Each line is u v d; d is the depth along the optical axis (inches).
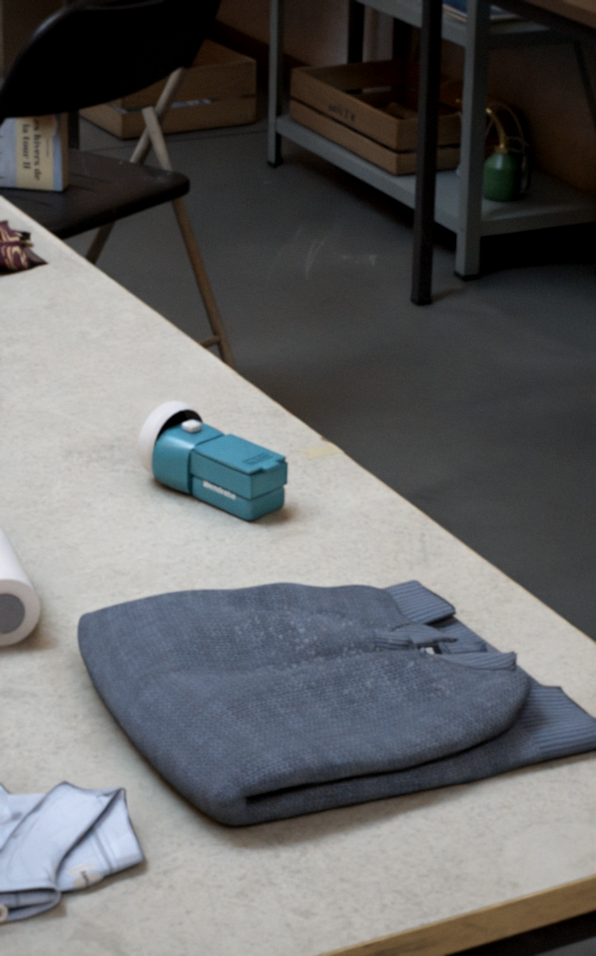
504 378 164.01
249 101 223.65
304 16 233.81
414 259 176.66
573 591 133.43
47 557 68.96
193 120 221.50
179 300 177.54
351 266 185.83
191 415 74.87
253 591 63.13
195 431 73.12
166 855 54.41
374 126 194.32
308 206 200.45
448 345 169.82
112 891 52.96
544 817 56.29
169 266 184.91
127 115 217.93
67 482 73.98
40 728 59.72
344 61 227.62
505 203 186.48
